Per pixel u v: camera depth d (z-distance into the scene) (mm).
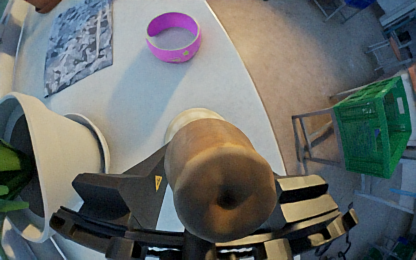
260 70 984
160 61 175
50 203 58
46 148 64
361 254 1003
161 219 169
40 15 167
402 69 400
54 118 89
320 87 1005
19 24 149
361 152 450
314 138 988
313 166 982
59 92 168
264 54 990
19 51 163
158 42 175
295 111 987
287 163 973
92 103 170
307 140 882
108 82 171
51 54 155
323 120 997
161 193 94
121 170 169
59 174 71
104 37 168
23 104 55
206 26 179
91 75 171
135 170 76
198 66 176
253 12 1002
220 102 176
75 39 162
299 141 981
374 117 343
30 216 73
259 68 984
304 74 1001
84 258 160
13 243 76
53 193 62
